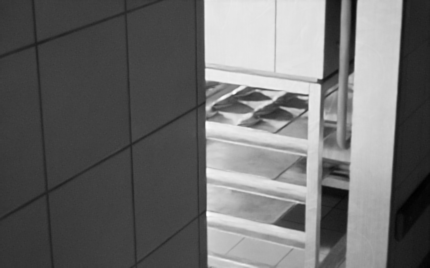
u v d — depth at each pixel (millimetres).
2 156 1121
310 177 2789
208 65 2867
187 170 1546
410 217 2800
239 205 3235
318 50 2639
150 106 1409
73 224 1276
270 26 2689
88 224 1309
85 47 1237
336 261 3058
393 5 2481
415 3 2586
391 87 2554
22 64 1128
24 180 1166
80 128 1256
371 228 2717
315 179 2783
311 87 2696
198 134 1561
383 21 2508
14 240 1167
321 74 2657
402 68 2566
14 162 1143
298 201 2878
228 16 2746
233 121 3102
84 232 1303
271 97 3347
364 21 2534
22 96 1137
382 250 2721
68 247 1274
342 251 3098
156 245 1492
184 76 1488
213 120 3114
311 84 2693
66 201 1253
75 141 1250
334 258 3040
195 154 1562
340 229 3596
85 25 1230
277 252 3419
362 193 2696
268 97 3347
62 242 1260
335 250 3094
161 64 1418
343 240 3163
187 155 1538
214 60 2815
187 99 1508
